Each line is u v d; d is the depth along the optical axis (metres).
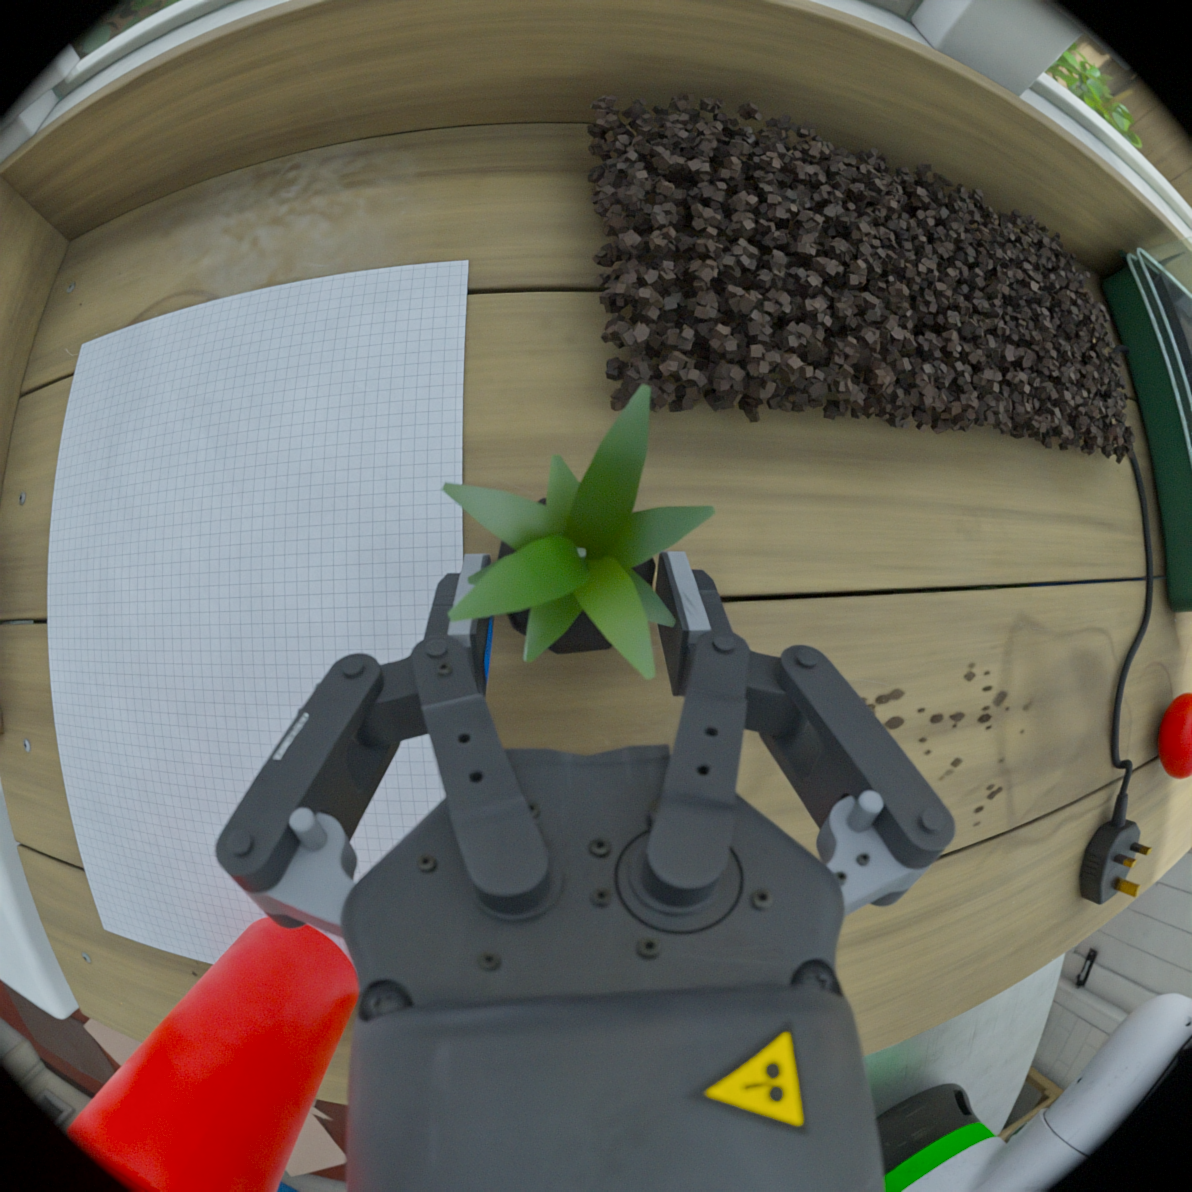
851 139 0.208
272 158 0.200
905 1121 0.259
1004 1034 0.295
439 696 0.115
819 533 0.214
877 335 0.173
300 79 0.151
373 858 0.192
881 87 0.163
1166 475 0.225
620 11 0.140
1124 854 0.204
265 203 0.201
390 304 0.203
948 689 0.217
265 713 0.191
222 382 0.195
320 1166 0.673
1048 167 0.171
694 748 0.099
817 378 0.177
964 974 0.213
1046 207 0.208
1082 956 0.885
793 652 0.127
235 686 0.190
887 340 0.194
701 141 0.172
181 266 0.196
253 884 0.080
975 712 0.218
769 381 0.176
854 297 0.184
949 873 0.214
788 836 0.092
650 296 0.170
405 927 0.075
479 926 0.077
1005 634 0.222
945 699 0.217
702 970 0.071
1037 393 0.205
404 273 0.204
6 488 0.180
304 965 0.160
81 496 0.186
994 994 0.215
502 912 0.078
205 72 0.121
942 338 0.190
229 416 0.195
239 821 0.086
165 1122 0.056
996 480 0.225
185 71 0.114
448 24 0.140
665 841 0.081
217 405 0.194
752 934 0.076
